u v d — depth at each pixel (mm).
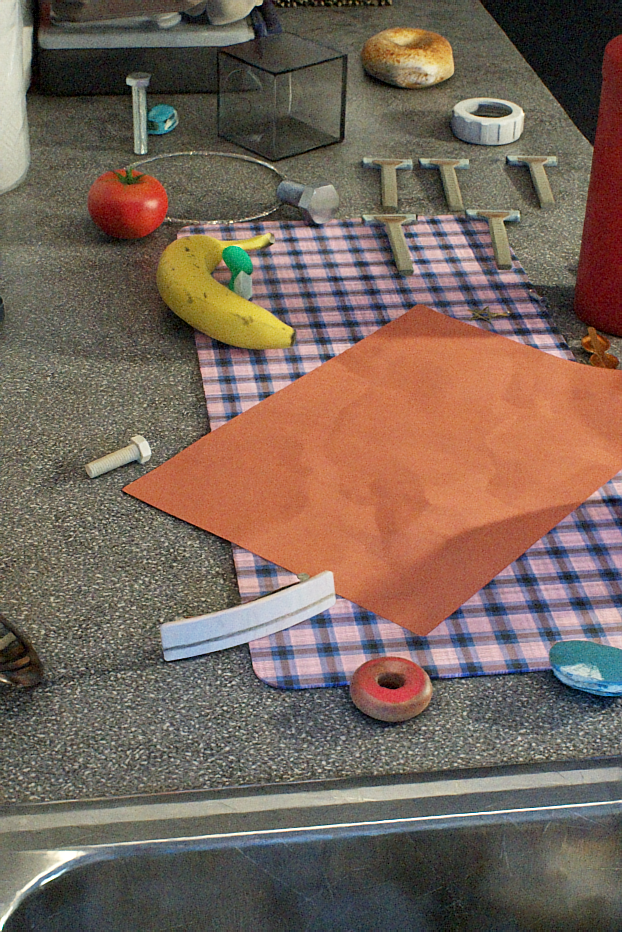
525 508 896
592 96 4142
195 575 842
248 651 791
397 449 945
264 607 790
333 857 694
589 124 3974
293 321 1079
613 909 735
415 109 1429
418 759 729
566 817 702
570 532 878
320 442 950
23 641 785
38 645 791
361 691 749
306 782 710
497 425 971
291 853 690
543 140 1373
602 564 854
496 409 986
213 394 995
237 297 1041
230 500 896
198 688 767
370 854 696
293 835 687
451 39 1596
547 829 703
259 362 1031
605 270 1057
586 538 874
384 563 850
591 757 728
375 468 927
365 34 1603
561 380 1018
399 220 1203
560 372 1027
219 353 1040
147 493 904
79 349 1045
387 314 1091
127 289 1119
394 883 707
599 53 4432
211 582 837
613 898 731
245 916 705
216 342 1052
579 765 722
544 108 1438
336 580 836
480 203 1257
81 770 718
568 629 807
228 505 892
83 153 1326
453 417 977
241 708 755
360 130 1383
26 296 1107
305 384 1007
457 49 1570
